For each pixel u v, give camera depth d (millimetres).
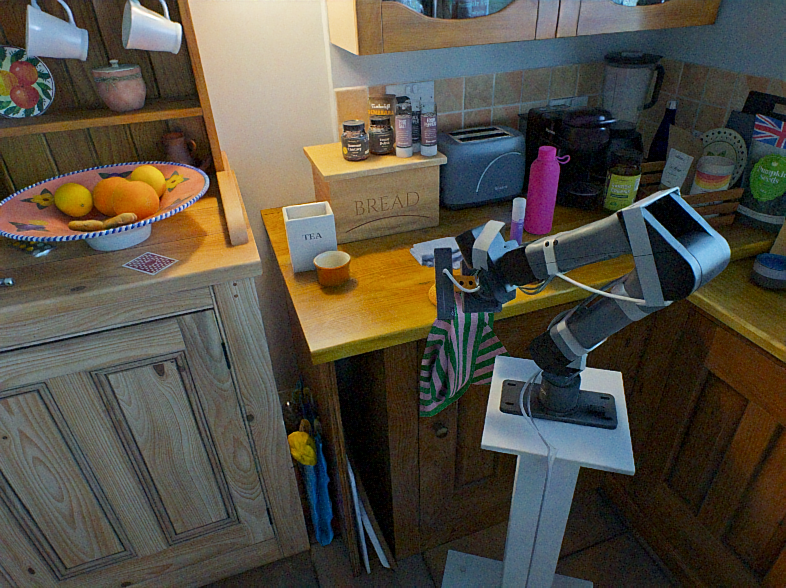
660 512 1503
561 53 1615
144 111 1195
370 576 1503
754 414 1139
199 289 1032
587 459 792
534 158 1578
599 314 715
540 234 1380
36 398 1043
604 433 833
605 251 671
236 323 1099
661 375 1380
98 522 1258
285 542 1522
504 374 958
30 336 965
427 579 1491
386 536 1579
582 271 1213
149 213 1068
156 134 1352
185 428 1206
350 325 1062
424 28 1178
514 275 825
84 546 1281
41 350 986
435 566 1522
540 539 1014
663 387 1382
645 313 661
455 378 1095
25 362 987
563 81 1661
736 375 1161
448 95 1553
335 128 1498
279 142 1497
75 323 981
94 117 1162
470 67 1538
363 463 1738
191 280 996
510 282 837
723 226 1386
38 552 1229
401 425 1241
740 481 1212
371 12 1123
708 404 1255
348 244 1366
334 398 1123
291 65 1406
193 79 1318
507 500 1575
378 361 1174
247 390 1197
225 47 1332
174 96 1322
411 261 1278
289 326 1827
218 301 1059
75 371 1031
